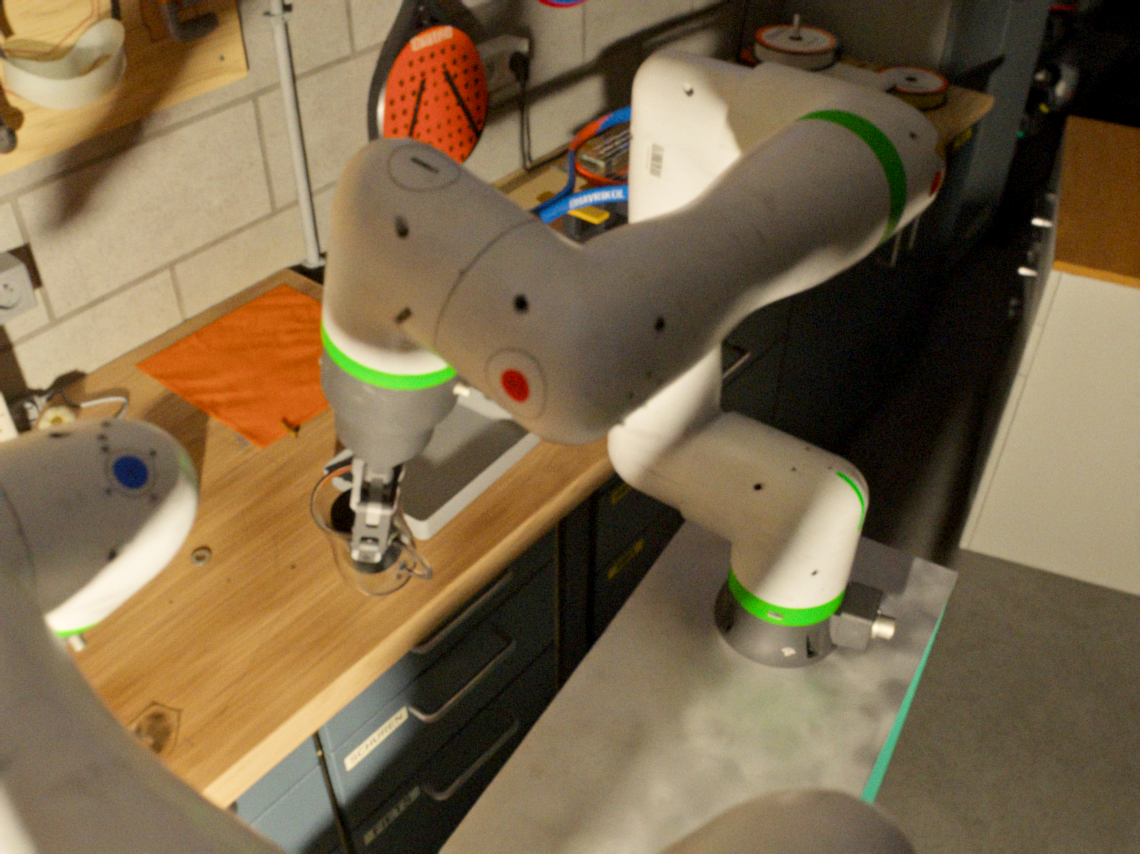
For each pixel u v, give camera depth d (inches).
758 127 35.93
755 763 45.29
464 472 54.43
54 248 56.32
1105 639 90.76
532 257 23.91
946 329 127.07
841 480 44.29
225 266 66.20
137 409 58.65
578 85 86.81
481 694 60.21
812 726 46.70
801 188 29.73
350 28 66.02
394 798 57.20
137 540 23.12
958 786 80.05
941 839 76.67
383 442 30.56
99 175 56.66
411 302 24.72
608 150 71.00
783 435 46.71
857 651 49.87
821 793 17.58
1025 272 93.09
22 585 21.00
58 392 59.87
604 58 88.02
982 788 79.86
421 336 25.25
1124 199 87.49
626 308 23.73
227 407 58.66
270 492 53.51
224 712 43.38
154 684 44.41
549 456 55.59
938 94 93.82
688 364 25.91
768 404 85.23
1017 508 94.19
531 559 58.22
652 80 38.40
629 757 45.58
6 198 52.94
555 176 82.73
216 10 57.13
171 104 57.45
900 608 51.86
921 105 94.51
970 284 134.86
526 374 23.51
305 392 59.66
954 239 125.76
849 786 44.36
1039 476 91.32
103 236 58.43
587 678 48.80
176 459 24.06
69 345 59.56
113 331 61.56
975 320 128.58
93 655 45.55
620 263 24.56
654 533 77.67
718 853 16.92
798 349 85.52
